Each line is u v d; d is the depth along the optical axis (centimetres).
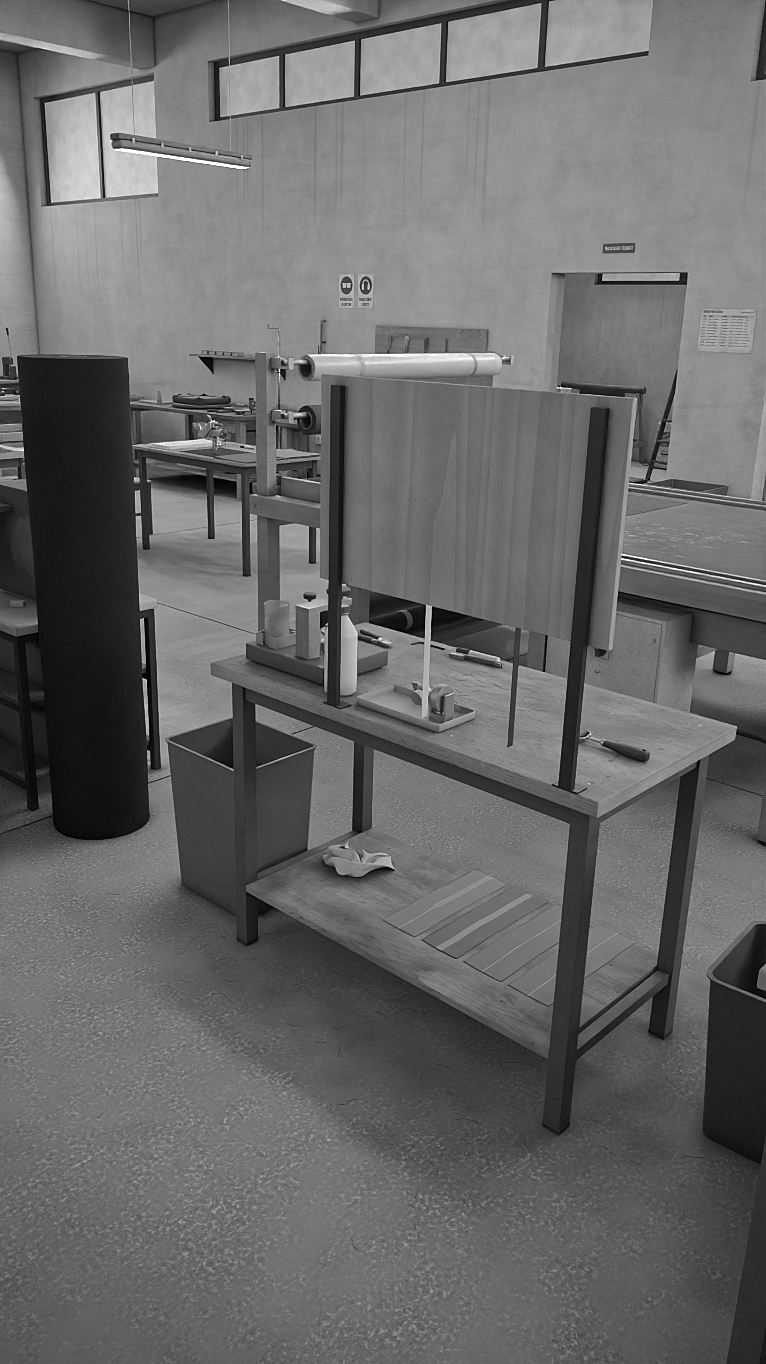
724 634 393.6
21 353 1377.5
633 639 396.8
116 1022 275.6
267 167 1046.3
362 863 307.4
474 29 871.1
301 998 287.3
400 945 276.7
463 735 240.4
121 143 782.1
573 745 209.8
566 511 201.0
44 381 321.8
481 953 274.0
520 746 235.0
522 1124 244.4
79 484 331.2
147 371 1246.9
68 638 346.9
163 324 1208.1
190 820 328.4
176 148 816.2
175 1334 192.0
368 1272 205.5
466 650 296.6
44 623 349.4
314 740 461.5
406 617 535.5
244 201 1078.0
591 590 200.4
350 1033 273.8
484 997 256.4
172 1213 217.7
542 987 260.6
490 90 861.1
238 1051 266.0
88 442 328.4
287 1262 207.2
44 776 393.5
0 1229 212.9
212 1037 270.9
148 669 414.7
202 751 338.4
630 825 391.4
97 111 1218.3
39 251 1343.9
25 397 327.5
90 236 1265.1
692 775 251.9
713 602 368.9
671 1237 215.3
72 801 366.2
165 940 312.0
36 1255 207.2
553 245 852.8
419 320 960.2
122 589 349.1
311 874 310.5
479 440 211.1
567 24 816.0
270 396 505.6
